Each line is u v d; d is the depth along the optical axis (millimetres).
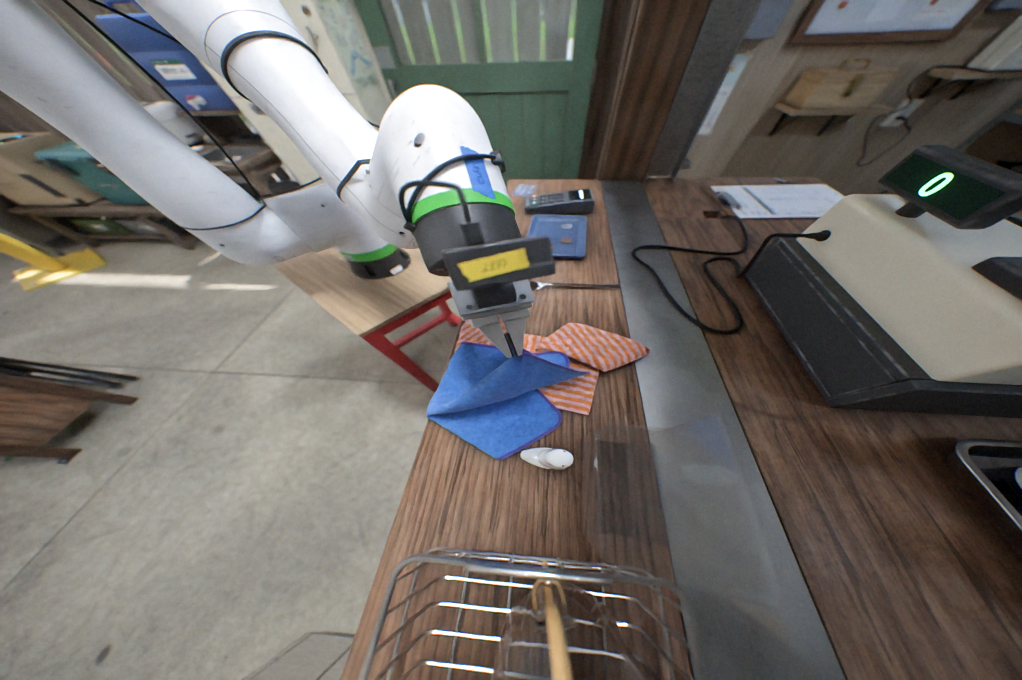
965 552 254
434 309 1656
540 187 795
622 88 617
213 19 258
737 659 216
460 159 221
